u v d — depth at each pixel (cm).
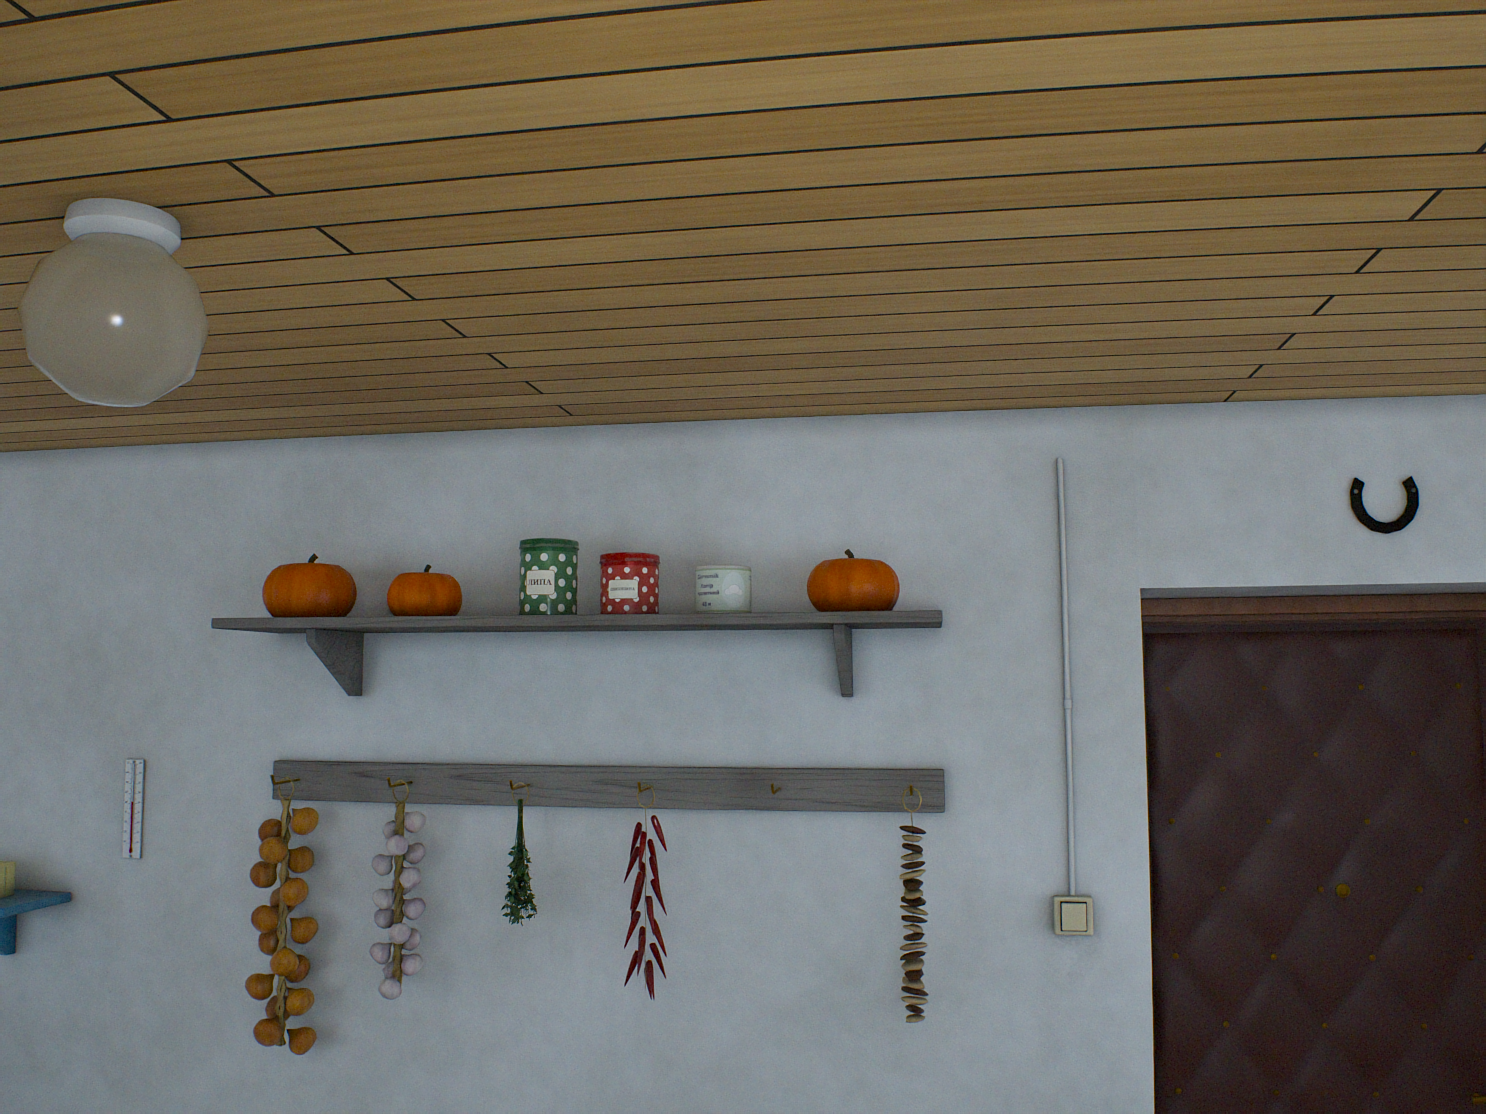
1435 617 238.3
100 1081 240.9
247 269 147.0
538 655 235.4
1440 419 212.0
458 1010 229.9
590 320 169.7
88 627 253.3
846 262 146.3
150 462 255.3
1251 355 187.2
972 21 91.9
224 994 238.4
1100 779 215.0
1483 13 88.6
